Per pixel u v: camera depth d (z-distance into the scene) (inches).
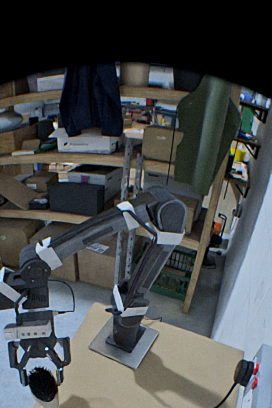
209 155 37.07
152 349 31.75
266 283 29.11
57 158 51.79
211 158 37.50
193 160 43.38
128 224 18.50
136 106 144.27
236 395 29.24
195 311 83.59
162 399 28.76
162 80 162.97
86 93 32.25
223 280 85.73
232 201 95.90
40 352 23.67
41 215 68.73
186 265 88.51
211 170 39.80
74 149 49.94
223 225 98.88
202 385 29.70
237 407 28.16
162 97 32.77
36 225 81.63
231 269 70.00
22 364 23.93
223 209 100.98
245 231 57.43
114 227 18.45
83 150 49.82
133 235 62.77
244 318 37.60
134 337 30.63
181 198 57.66
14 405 66.52
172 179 57.85
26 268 18.74
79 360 30.72
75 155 50.24
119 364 30.63
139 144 55.96
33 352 23.66
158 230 18.84
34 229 81.56
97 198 60.95
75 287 87.03
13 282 20.32
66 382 29.35
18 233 78.26
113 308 26.82
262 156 46.58
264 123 45.02
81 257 79.60
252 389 18.76
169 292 84.68
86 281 87.46
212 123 31.49
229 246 94.44
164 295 86.35
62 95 34.16
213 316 83.00
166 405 28.44
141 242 85.52
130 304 25.26
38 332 20.50
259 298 31.16
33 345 23.38
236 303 48.11
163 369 30.50
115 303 27.21
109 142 46.69
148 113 144.03
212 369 30.75
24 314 21.81
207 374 30.40
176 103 186.16
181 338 32.69
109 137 45.50
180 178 48.65
